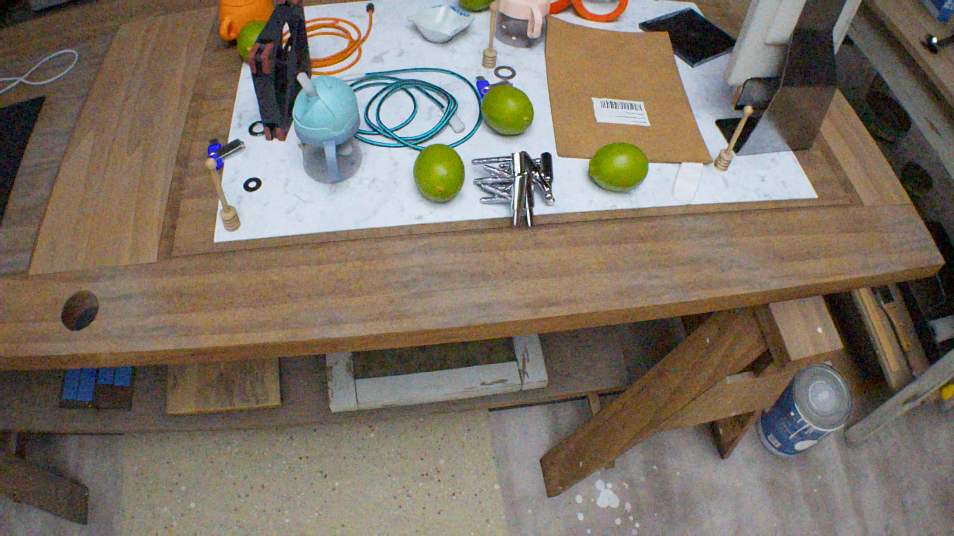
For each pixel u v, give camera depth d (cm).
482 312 63.6
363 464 125.2
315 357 111.2
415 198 72.6
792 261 70.2
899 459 129.2
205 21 91.2
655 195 75.5
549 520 120.8
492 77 86.3
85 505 110.6
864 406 138.1
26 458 114.8
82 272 62.6
